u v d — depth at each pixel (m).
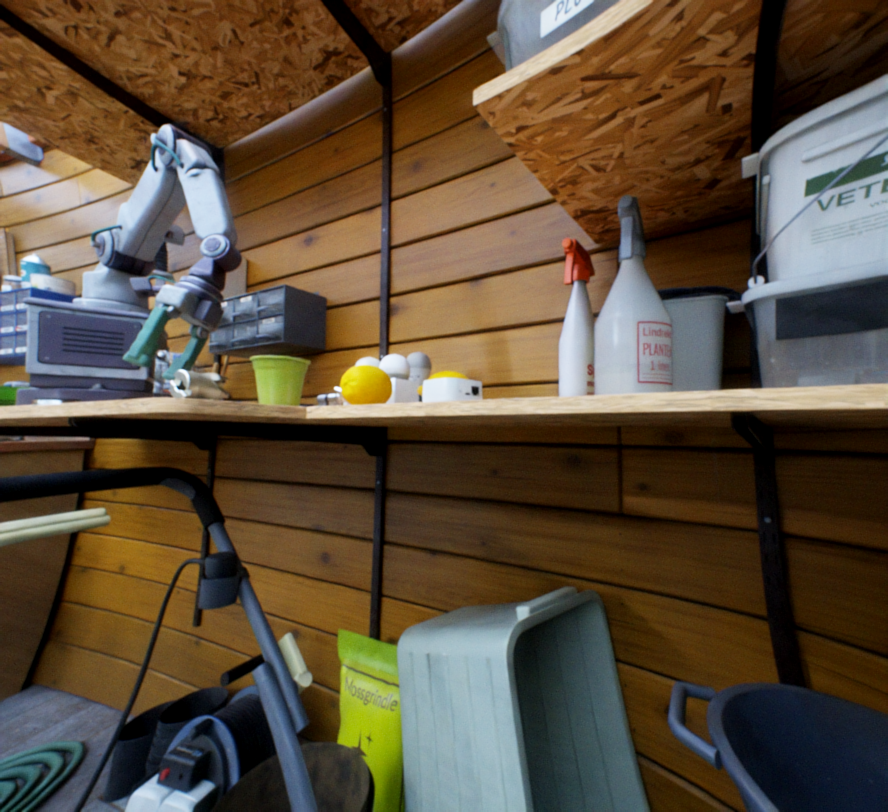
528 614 0.734
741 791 0.528
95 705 1.862
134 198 1.004
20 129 1.825
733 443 0.794
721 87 0.550
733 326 0.806
